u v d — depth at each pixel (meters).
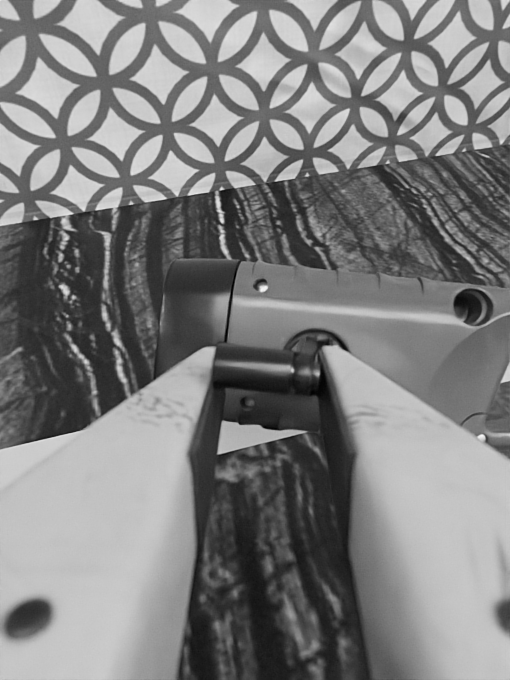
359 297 0.152
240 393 0.154
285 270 0.160
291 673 0.186
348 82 0.377
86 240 0.368
